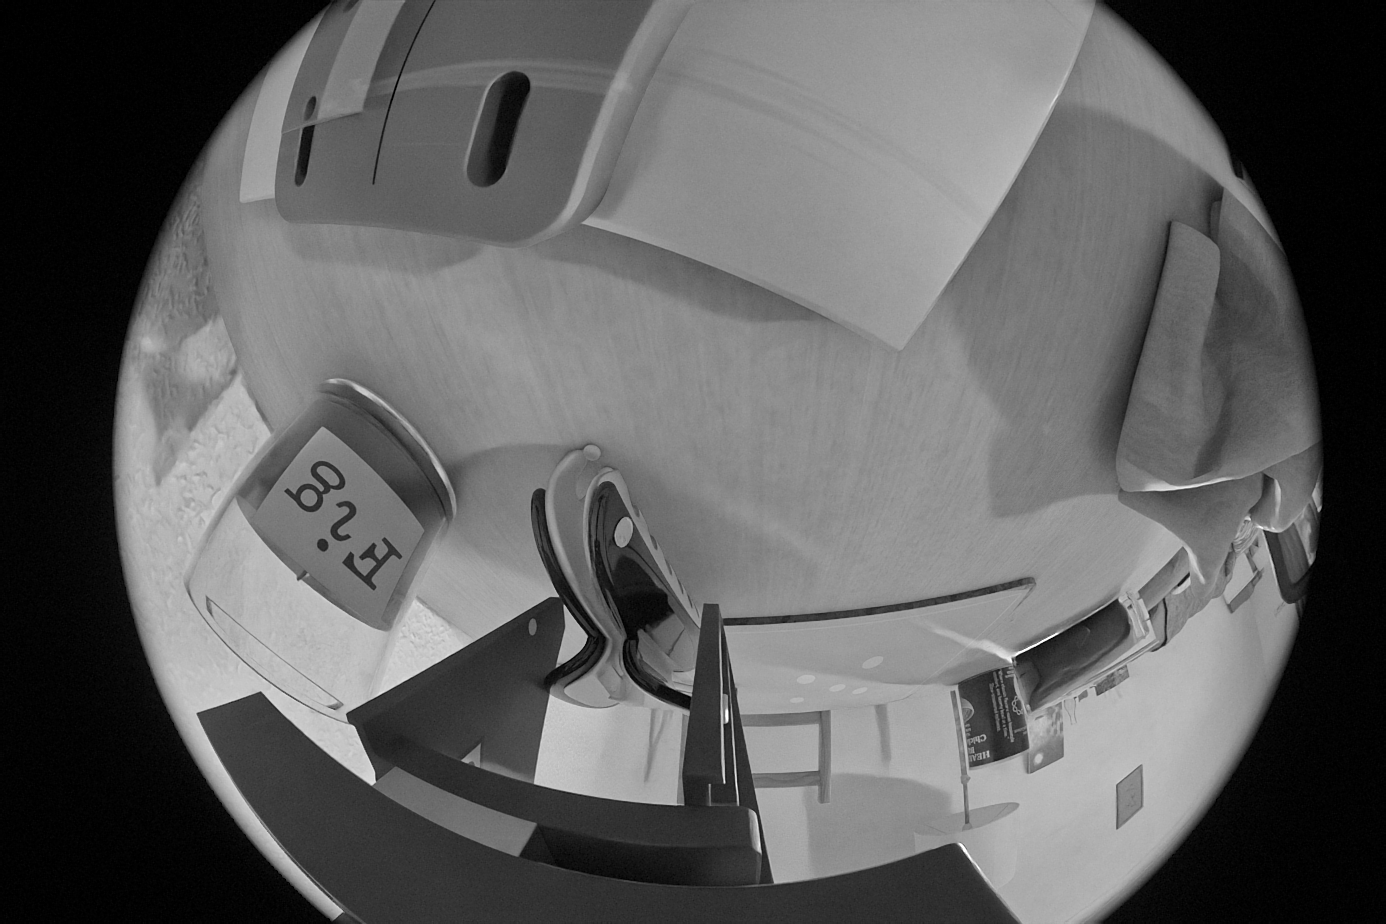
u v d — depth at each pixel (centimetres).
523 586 16.1
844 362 7.5
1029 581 14.1
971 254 5.4
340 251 5.1
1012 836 45.3
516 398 8.5
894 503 10.5
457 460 10.2
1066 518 10.9
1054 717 93.0
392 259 5.6
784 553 12.5
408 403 8.6
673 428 9.0
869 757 110.6
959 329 6.6
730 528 11.6
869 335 5.4
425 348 7.4
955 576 13.7
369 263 5.5
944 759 101.6
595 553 7.5
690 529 11.7
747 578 13.8
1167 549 14.2
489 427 9.2
